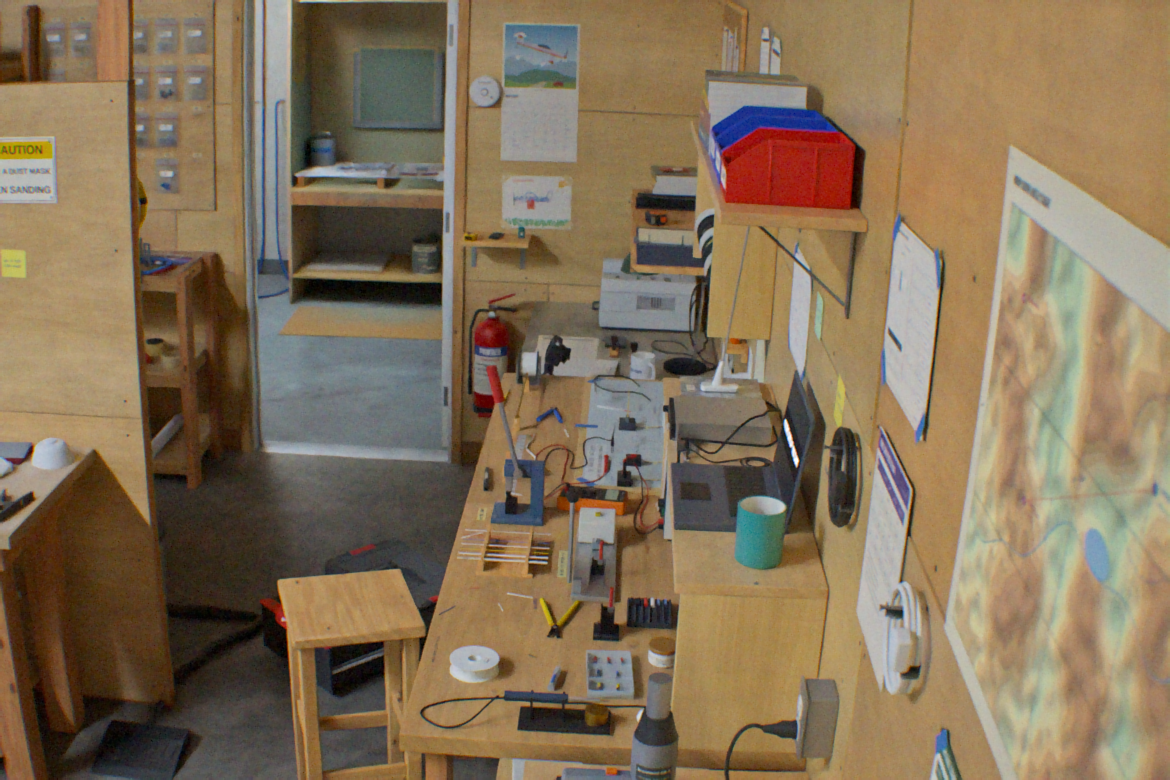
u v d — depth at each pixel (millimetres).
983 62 1328
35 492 3292
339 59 8222
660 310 5143
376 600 3276
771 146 1994
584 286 5566
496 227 5502
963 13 1410
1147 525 847
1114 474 916
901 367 1686
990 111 1302
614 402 3897
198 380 5773
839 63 2261
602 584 2813
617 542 3039
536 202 5460
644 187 5423
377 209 8689
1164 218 848
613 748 2262
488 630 2633
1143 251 873
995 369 1246
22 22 5190
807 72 2673
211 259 5509
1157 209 861
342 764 3677
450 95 5480
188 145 5423
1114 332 929
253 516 5229
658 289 5115
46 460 3435
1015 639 1129
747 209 1984
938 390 1499
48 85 3283
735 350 3691
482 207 5478
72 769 3534
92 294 3464
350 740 3795
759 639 2182
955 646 1332
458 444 5802
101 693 3872
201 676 4073
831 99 2346
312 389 6688
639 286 5114
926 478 1537
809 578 2182
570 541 2760
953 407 1426
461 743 2272
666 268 4085
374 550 4457
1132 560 870
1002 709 1148
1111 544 913
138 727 3718
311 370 6971
